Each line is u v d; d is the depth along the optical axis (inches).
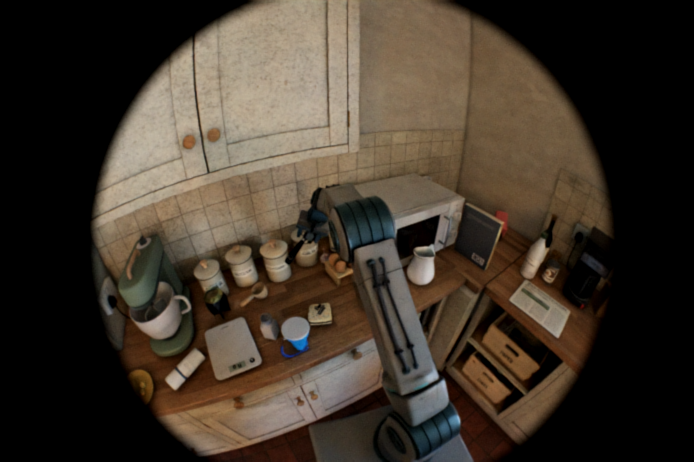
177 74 14.78
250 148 23.04
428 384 12.88
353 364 37.79
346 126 27.32
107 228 25.31
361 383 45.65
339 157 42.97
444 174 60.16
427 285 38.92
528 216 48.43
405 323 13.82
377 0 28.49
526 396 33.90
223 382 24.47
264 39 17.47
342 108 25.81
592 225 33.33
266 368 26.88
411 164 52.62
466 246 43.65
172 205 31.17
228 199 36.18
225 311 33.91
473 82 47.77
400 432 12.67
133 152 16.15
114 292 26.82
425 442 11.78
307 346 29.93
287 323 28.61
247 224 40.20
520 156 45.39
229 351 27.60
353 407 53.01
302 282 39.66
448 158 57.94
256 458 39.37
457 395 53.62
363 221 14.49
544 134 37.84
